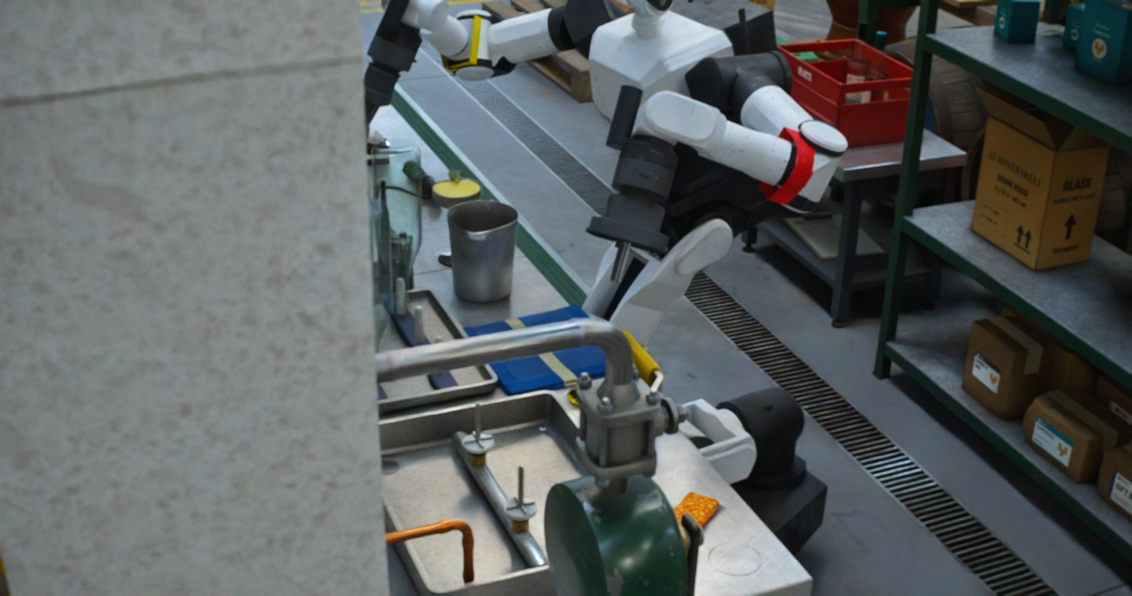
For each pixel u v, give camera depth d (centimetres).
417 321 219.5
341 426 53.5
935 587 307.2
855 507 334.7
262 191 48.0
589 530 99.0
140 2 43.5
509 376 214.1
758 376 390.2
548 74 619.7
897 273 375.0
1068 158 326.7
